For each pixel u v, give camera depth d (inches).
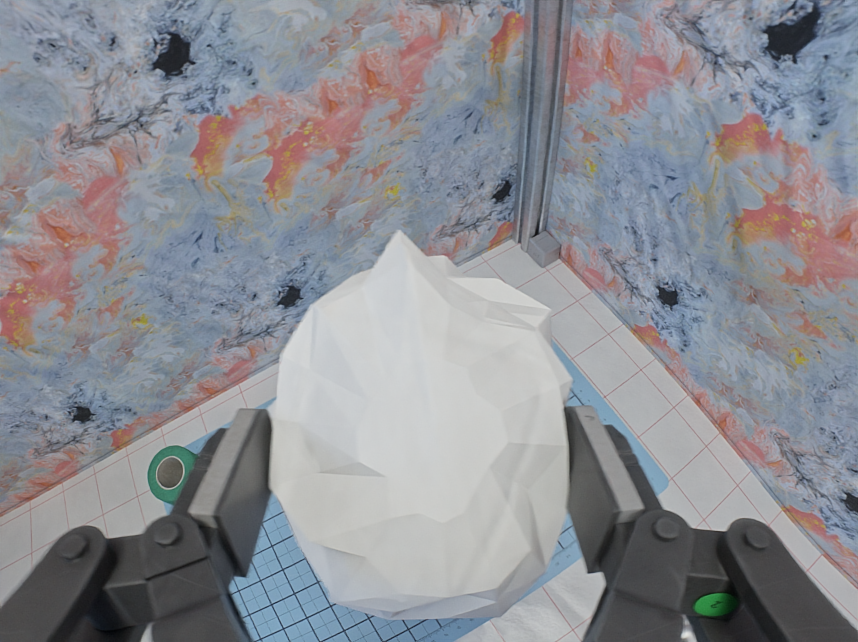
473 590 3.62
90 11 7.32
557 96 15.23
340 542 3.58
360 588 3.75
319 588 14.37
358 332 4.09
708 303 13.99
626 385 17.72
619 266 17.69
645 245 15.68
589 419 4.10
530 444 3.86
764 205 10.20
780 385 12.17
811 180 8.56
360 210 16.12
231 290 15.48
